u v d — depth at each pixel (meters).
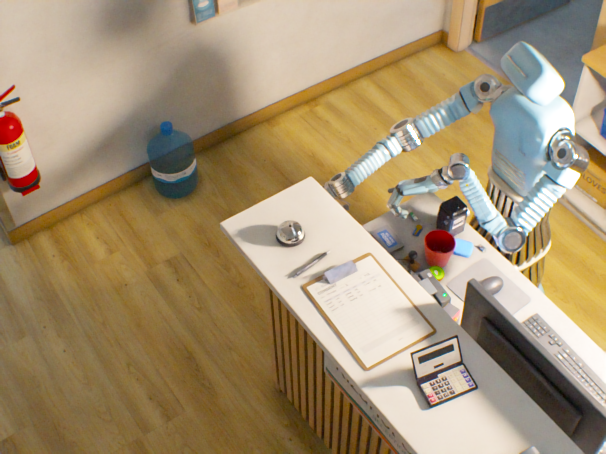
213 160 4.008
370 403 1.901
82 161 3.611
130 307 3.415
